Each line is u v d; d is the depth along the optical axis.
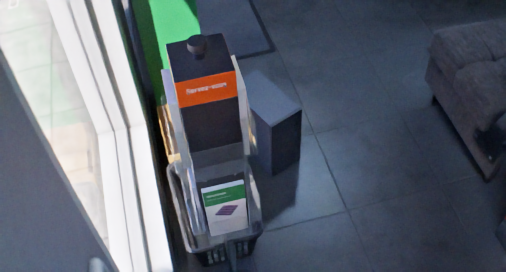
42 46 3.015
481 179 2.369
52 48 3.000
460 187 2.344
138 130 2.175
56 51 2.981
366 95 2.711
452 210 2.270
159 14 2.108
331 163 2.445
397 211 2.275
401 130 2.561
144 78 2.819
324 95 2.715
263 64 2.868
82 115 2.661
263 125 2.180
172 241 2.115
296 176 2.403
